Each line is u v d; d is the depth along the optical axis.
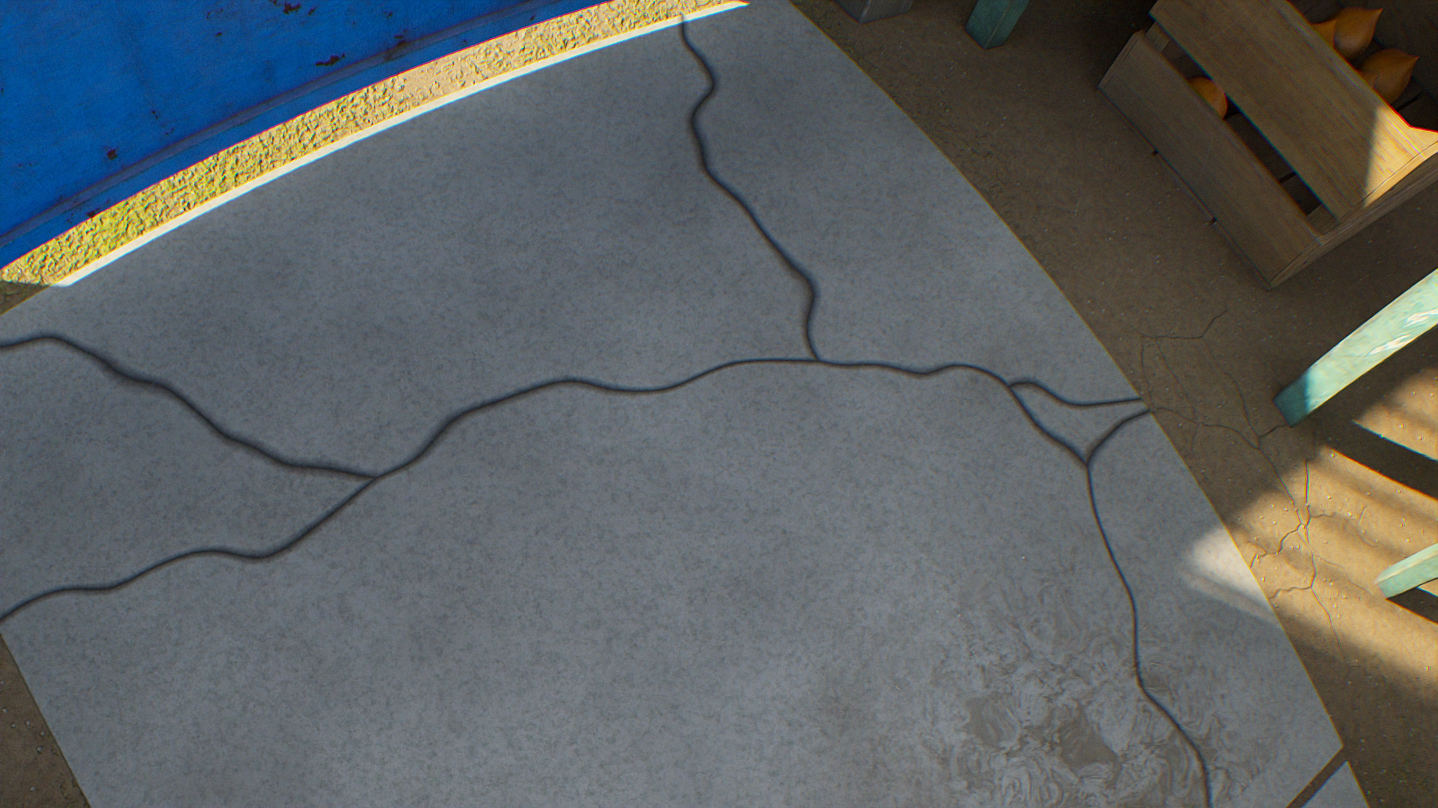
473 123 1.056
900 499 0.991
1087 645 0.971
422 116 1.058
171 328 1.018
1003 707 0.961
